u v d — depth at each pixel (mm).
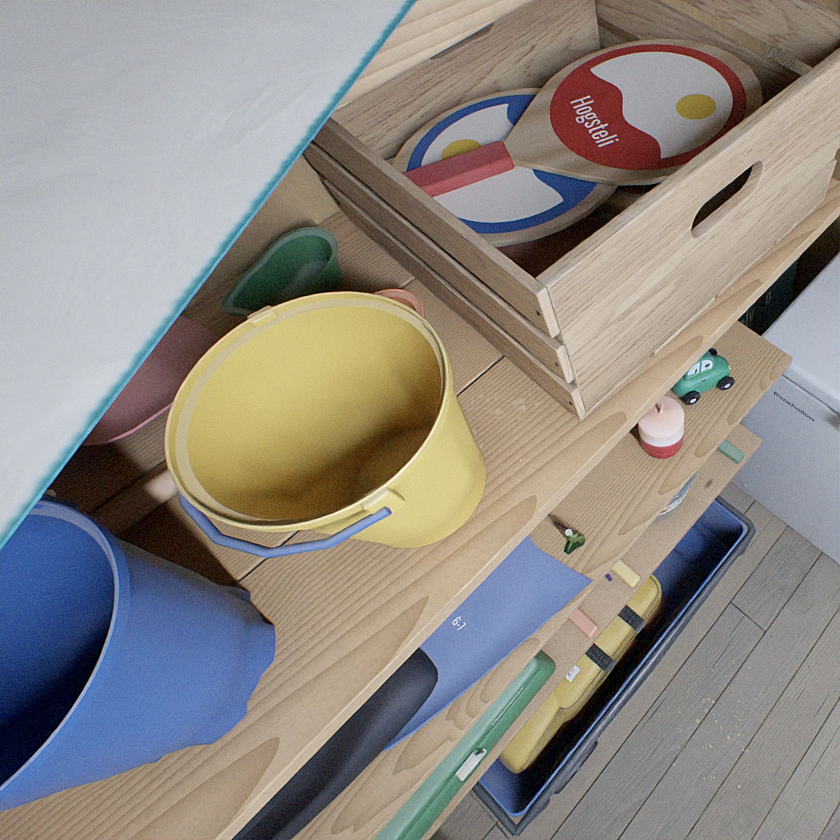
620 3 584
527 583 729
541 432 460
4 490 76
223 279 522
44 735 320
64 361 86
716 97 497
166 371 475
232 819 337
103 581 343
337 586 401
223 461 316
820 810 1475
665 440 755
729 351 909
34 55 121
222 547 412
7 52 122
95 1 131
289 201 527
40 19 127
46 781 247
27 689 323
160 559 317
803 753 1534
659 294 427
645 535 1113
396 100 509
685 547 1509
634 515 780
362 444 430
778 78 516
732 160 385
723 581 1742
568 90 510
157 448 446
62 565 320
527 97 522
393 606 395
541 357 402
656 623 1440
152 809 339
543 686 985
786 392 1194
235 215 100
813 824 1461
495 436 457
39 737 317
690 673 1620
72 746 245
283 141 110
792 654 1649
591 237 331
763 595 1725
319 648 382
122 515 400
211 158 107
